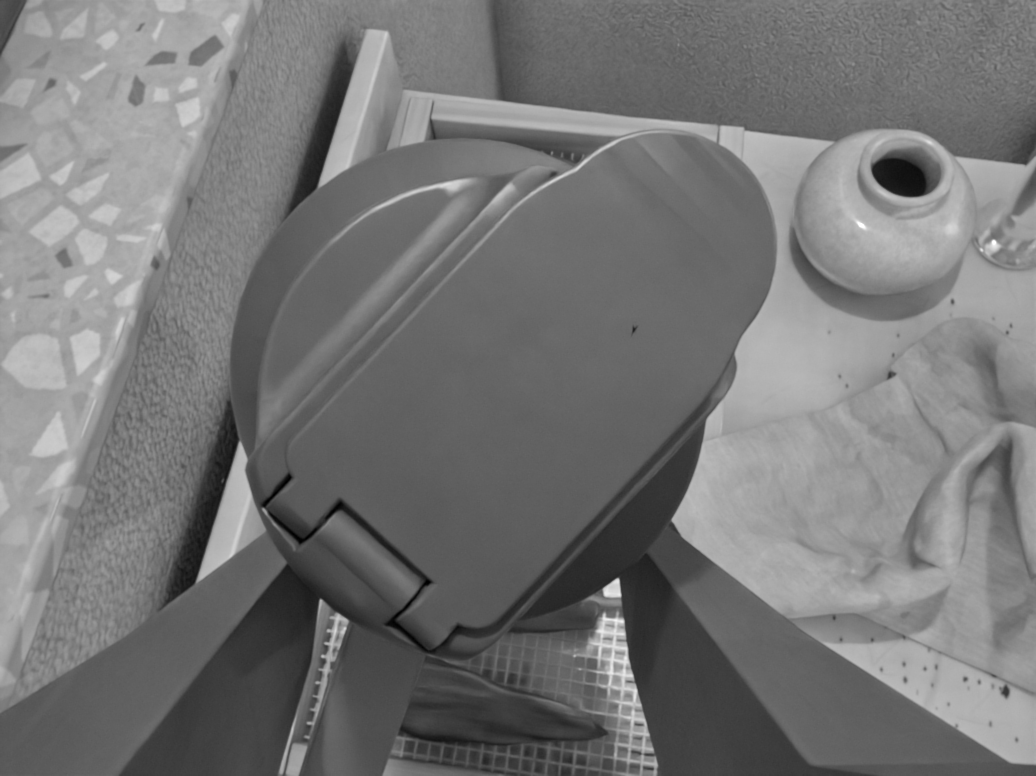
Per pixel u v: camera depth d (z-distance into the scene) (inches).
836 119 39.22
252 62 16.14
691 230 3.02
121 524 14.15
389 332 2.99
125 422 13.81
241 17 12.65
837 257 17.60
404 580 3.03
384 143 20.86
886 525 17.34
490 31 36.46
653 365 3.04
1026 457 13.82
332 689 4.86
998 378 17.16
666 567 4.10
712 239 3.02
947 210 17.17
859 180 17.48
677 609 3.88
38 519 10.09
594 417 3.04
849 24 34.24
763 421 18.34
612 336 3.02
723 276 3.04
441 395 2.98
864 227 17.17
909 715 3.06
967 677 16.40
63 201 11.60
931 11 32.98
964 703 16.27
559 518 3.05
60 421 10.50
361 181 5.07
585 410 3.03
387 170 5.07
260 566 4.02
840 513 17.20
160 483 15.19
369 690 4.86
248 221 16.99
